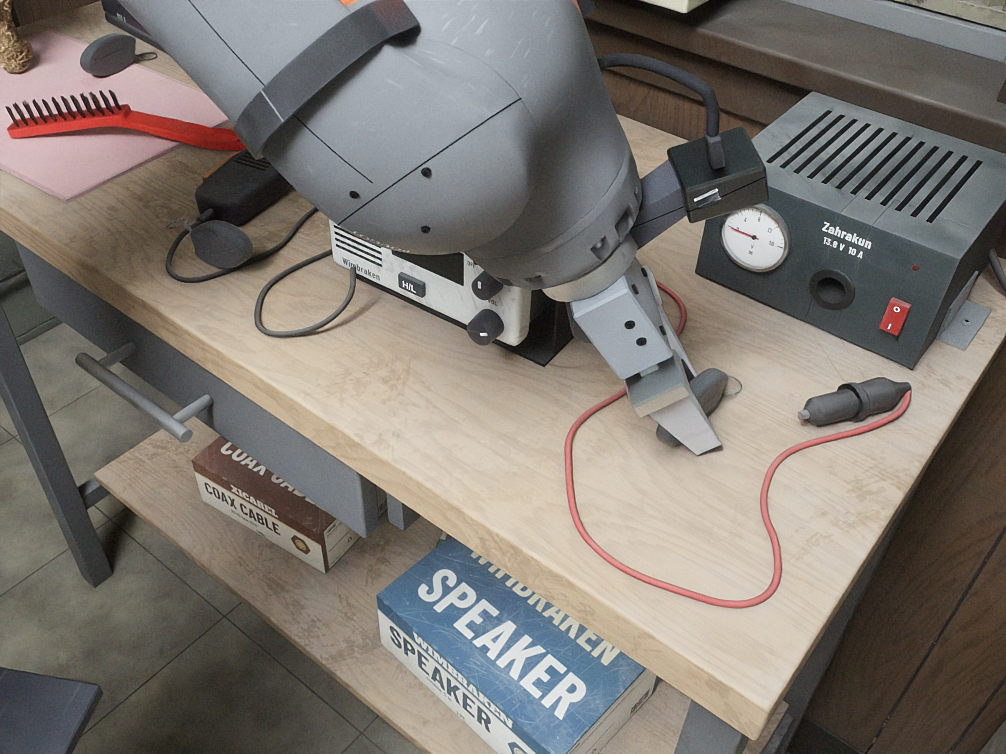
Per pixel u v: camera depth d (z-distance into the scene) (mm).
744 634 517
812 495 593
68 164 857
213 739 1351
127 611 1503
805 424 640
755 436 630
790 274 704
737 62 822
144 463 1461
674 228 813
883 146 724
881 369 684
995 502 928
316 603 1283
